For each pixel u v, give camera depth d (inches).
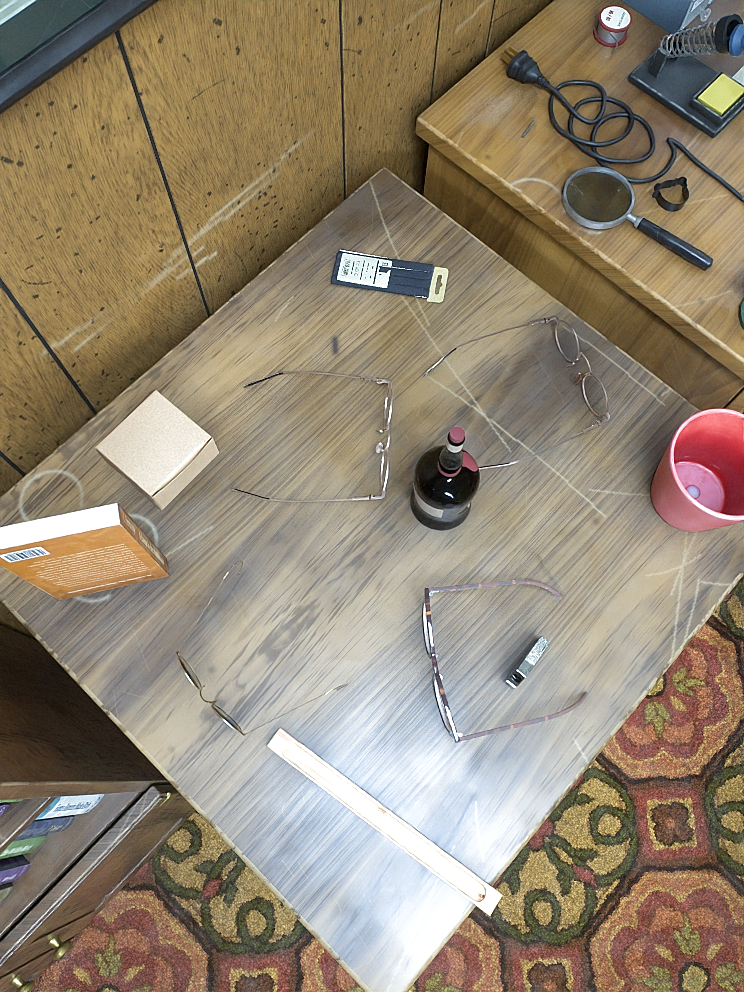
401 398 34.24
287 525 32.39
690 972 53.69
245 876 55.20
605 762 57.87
